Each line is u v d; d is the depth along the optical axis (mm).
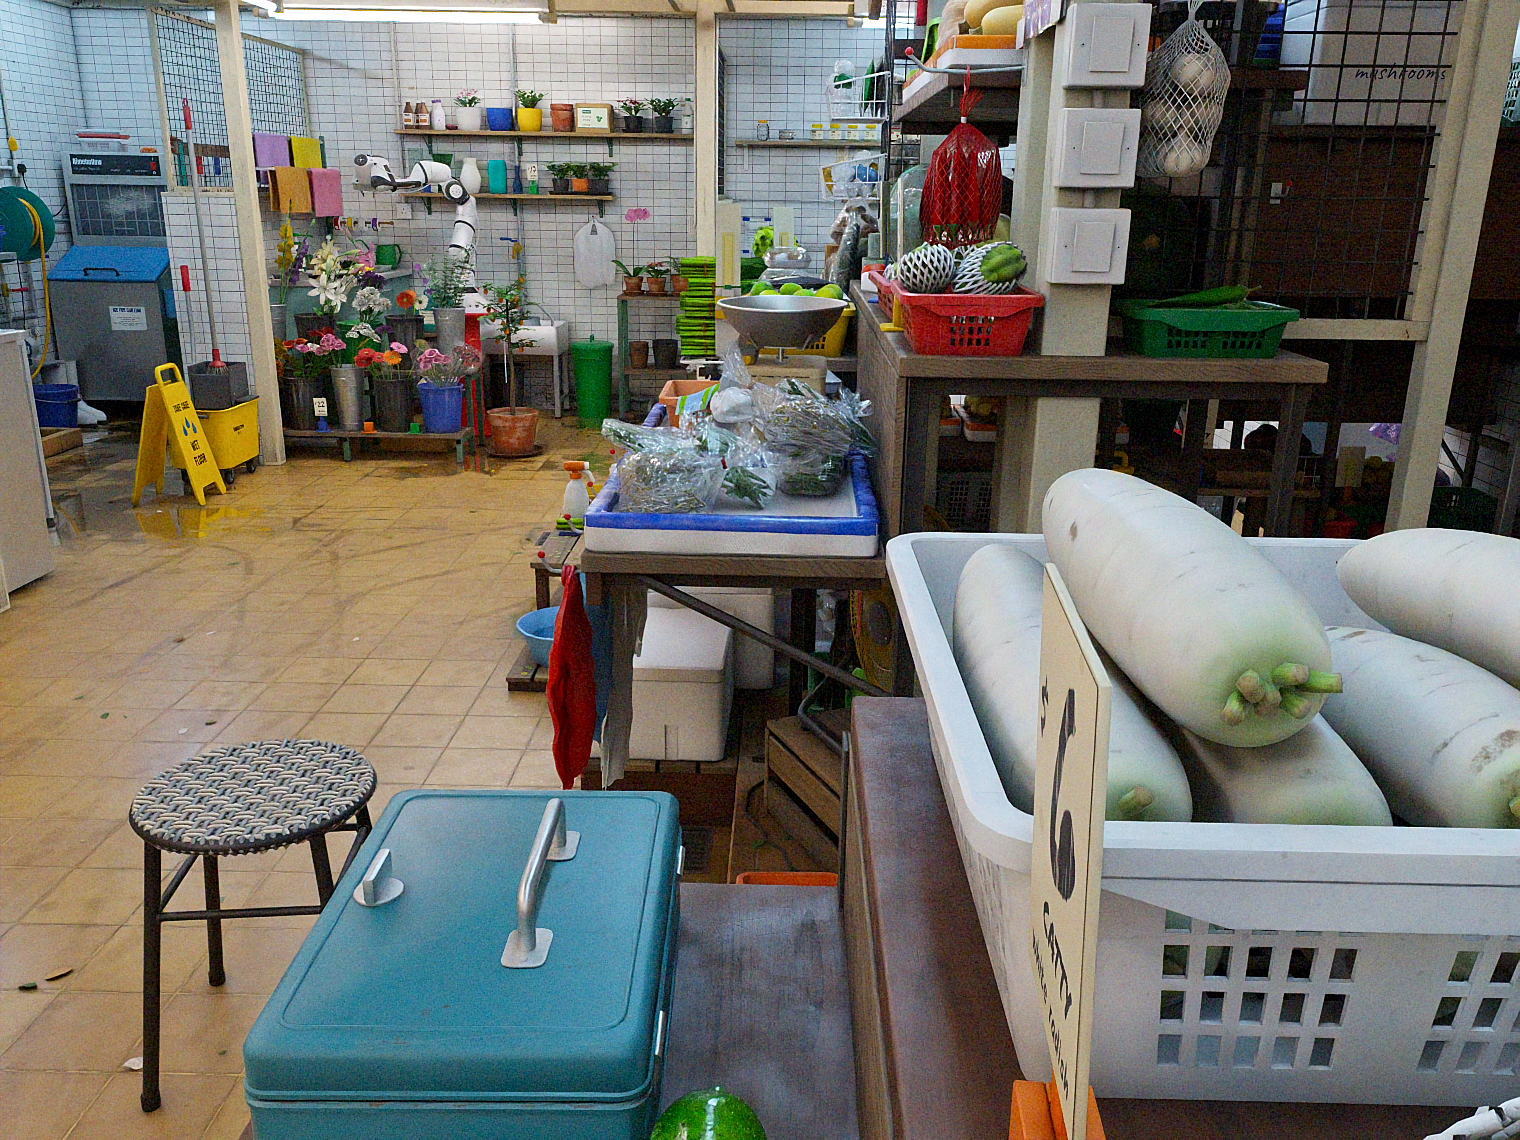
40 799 2826
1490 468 3662
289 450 6550
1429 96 2618
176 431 5299
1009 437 1797
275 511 5329
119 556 4658
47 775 2940
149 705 3339
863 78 2813
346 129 7427
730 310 1963
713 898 824
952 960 525
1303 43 2690
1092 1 1424
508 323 6294
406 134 7376
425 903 651
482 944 617
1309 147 2729
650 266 7391
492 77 7322
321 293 6212
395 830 724
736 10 5626
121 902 2428
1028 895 412
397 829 725
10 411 4158
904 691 1667
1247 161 1789
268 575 4458
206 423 5634
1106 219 1452
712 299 3485
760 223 7529
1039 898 364
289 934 2330
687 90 7319
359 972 594
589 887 668
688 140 7401
